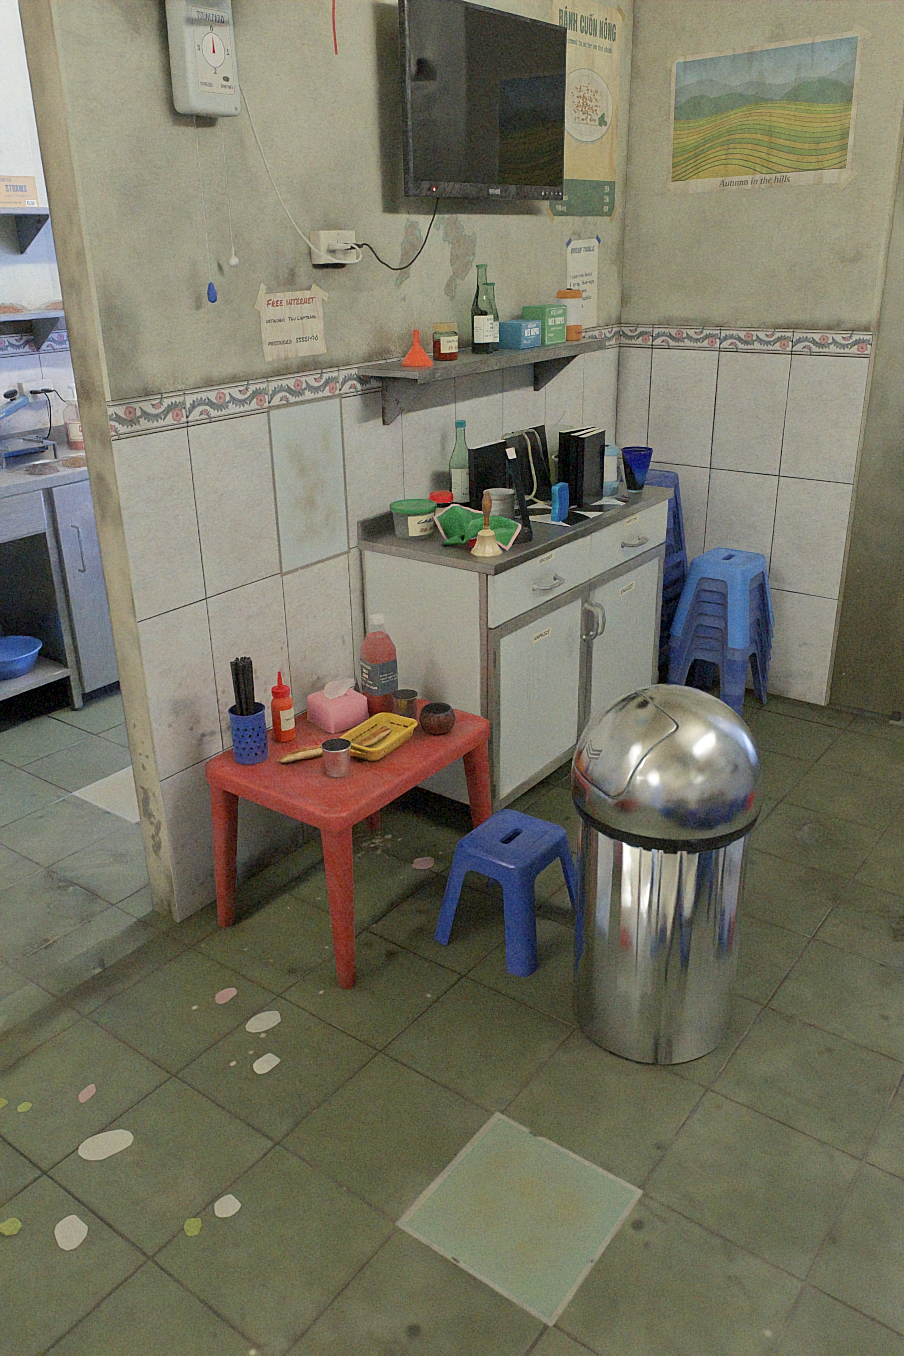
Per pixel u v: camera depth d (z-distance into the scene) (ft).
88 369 7.038
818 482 11.531
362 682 8.811
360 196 8.510
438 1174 6.268
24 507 11.402
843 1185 6.138
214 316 7.600
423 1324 5.405
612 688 11.000
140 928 8.584
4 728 12.210
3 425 12.904
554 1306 5.477
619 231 11.869
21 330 12.825
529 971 7.931
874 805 10.176
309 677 9.279
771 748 11.346
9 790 10.813
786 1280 5.590
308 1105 6.790
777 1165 6.279
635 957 6.768
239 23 7.233
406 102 8.236
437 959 8.139
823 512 11.602
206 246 7.412
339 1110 6.745
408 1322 5.416
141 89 6.748
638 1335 5.329
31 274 12.773
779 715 12.112
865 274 10.587
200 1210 6.070
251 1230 5.939
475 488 9.739
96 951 8.317
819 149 10.470
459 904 8.803
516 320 10.174
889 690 11.928
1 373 12.740
